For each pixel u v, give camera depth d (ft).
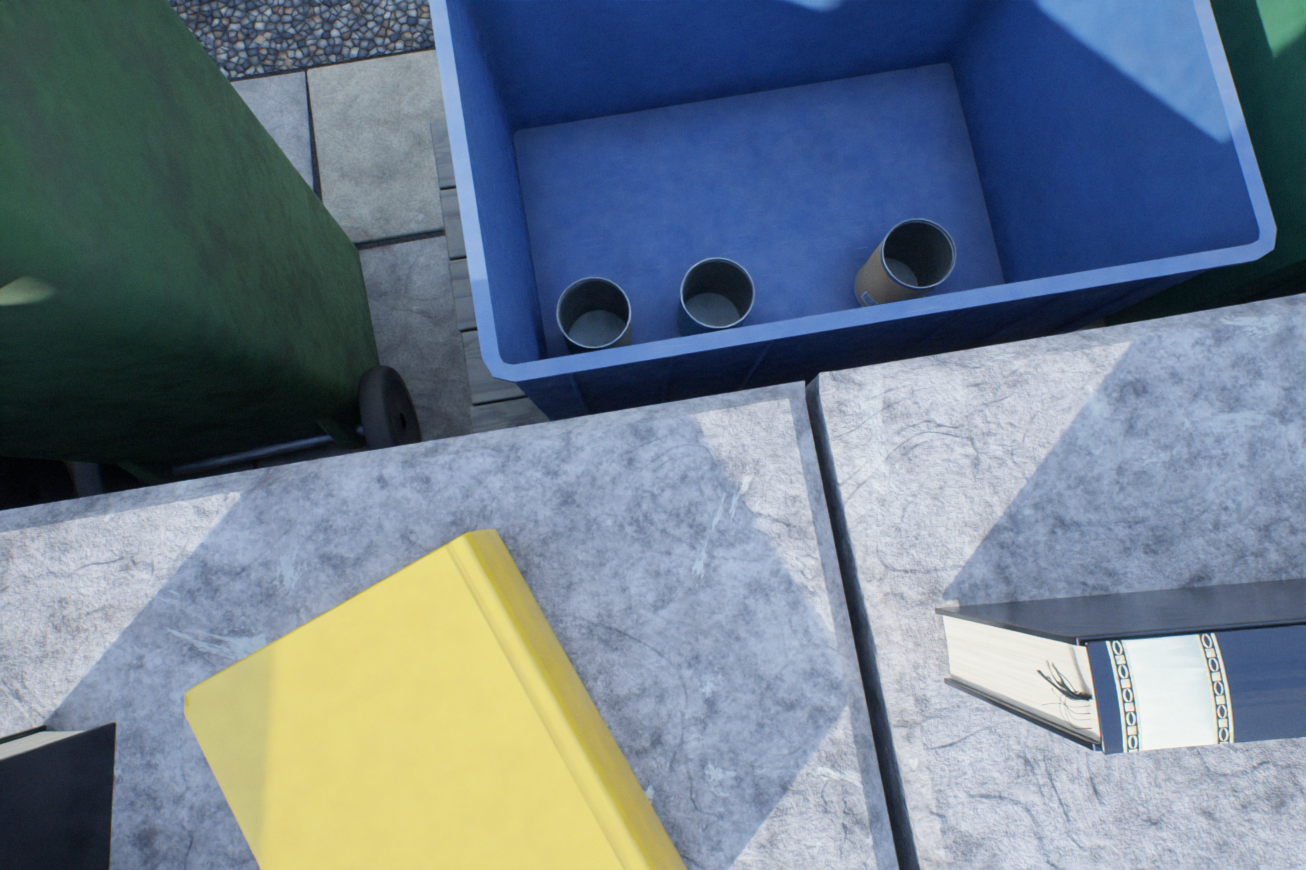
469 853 1.141
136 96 2.342
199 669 1.388
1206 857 1.338
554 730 1.168
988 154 2.888
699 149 3.002
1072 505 1.423
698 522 1.416
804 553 1.409
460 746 1.162
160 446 3.693
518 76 2.695
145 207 2.250
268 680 1.170
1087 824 1.351
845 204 2.969
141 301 2.160
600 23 2.501
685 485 1.424
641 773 1.361
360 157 4.831
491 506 1.423
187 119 2.672
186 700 1.166
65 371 2.374
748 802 1.355
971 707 1.381
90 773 1.307
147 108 2.396
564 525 1.417
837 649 1.388
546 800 1.152
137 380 2.618
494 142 2.377
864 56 2.917
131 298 2.116
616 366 1.778
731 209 2.969
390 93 4.886
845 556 1.514
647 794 1.356
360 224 4.770
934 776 1.368
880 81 3.036
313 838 1.138
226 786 1.145
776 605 1.398
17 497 4.140
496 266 1.966
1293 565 1.401
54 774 1.228
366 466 1.440
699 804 1.354
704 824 1.350
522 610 1.245
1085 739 0.935
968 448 1.439
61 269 1.846
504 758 1.160
